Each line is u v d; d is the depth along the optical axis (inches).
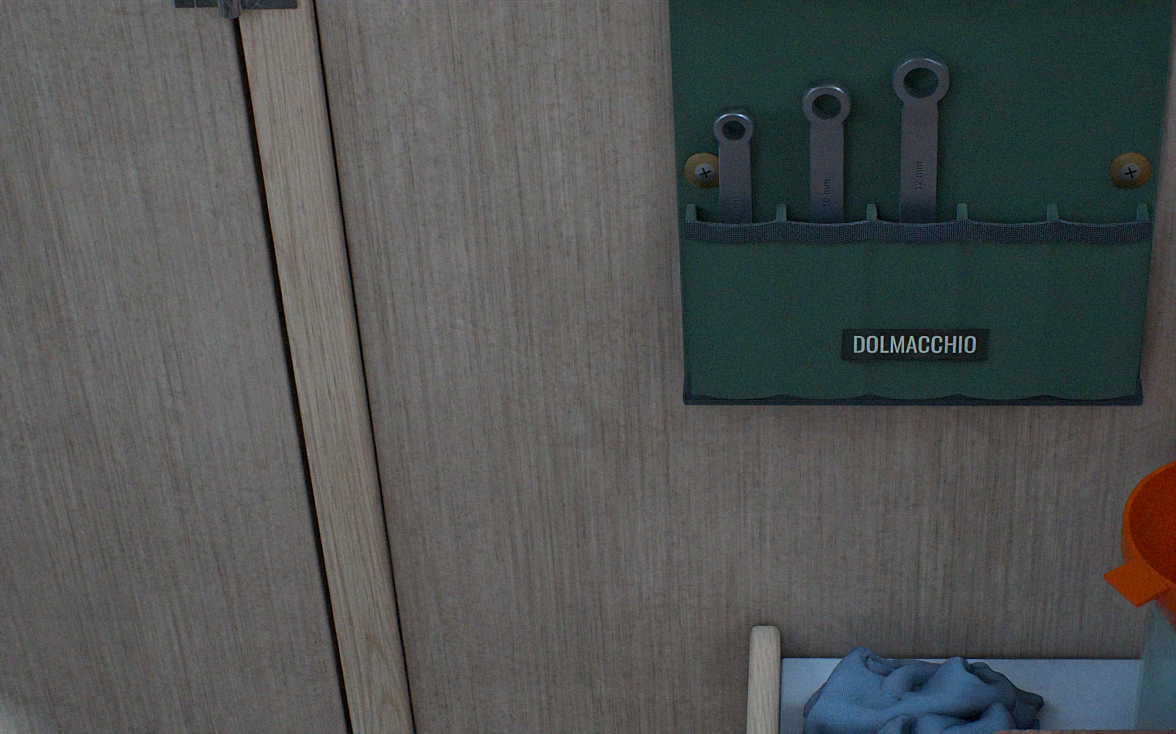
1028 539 44.00
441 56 38.88
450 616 46.20
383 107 39.53
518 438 43.47
